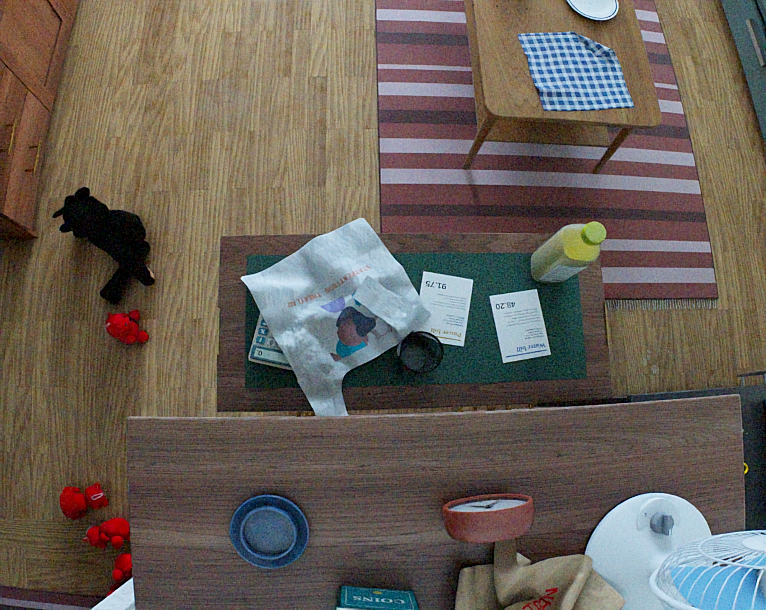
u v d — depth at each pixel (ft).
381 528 2.291
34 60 5.576
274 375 3.612
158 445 2.279
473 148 6.106
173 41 6.676
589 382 3.766
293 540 2.186
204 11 6.795
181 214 6.257
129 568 5.181
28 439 5.640
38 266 6.008
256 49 6.732
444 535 2.305
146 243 6.004
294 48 6.772
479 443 2.389
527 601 2.174
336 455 2.334
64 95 6.429
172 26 6.720
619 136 5.826
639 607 2.209
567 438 2.421
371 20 6.937
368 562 2.259
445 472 2.355
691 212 6.763
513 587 2.181
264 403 3.576
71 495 5.320
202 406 5.886
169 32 6.699
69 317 5.935
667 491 2.409
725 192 6.894
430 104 6.733
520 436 2.408
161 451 2.276
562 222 6.576
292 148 6.507
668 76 7.149
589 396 3.748
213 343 6.021
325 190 6.439
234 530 2.210
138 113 6.451
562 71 5.248
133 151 6.355
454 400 3.674
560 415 2.438
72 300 5.973
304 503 2.286
